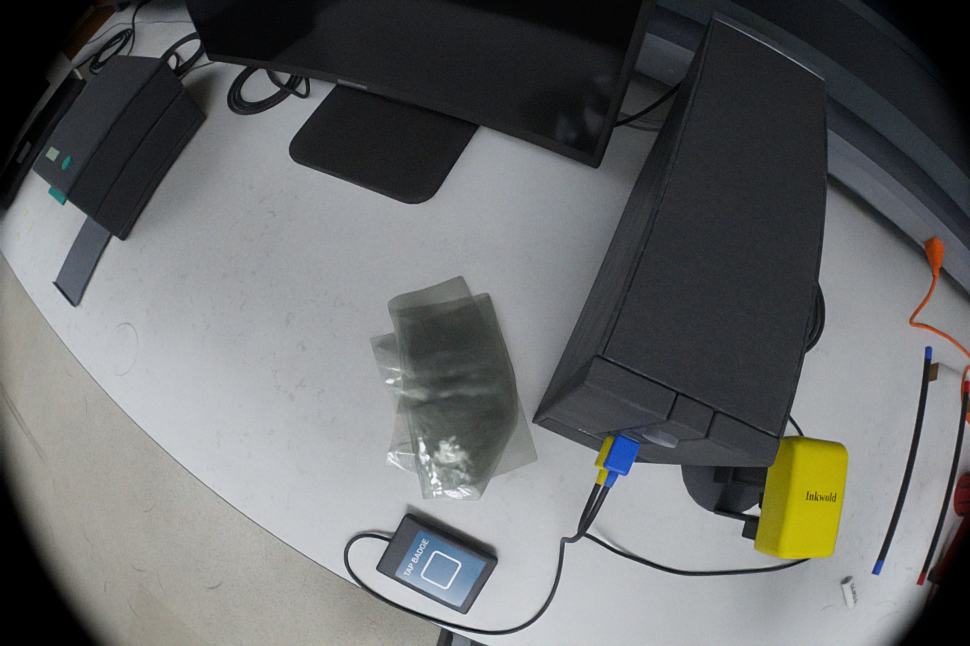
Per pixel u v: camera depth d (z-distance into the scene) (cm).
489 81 36.5
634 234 24.8
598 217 51.8
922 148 38.3
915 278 50.6
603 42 28.2
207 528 122.7
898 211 42.2
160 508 123.3
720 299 19.8
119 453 127.8
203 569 118.4
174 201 53.1
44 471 122.5
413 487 44.0
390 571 39.8
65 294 48.7
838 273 50.4
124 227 50.1
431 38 34.1
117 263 50.8
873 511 41.8
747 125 22.7
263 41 40.7
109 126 39.3
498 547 42.5
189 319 48.5
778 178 21.7
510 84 35.9
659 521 43.0
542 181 53.0
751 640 38.3
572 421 31.0
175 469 127.6
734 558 41.5
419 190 51.3
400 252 50.6
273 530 42.4
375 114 54.5
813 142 22.7
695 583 40.9
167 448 44.3
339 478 44.1
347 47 38.3
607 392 18.8
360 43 37.3
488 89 37.5
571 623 40.1
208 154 55.1
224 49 43.8
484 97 38.6
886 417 45.1
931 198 38.8
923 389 38.9
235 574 118.7
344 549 42.1
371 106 54.9
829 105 41.5
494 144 54.4
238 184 53.4
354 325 48.4
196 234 51.6
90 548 115.5
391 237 51.1
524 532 42.9
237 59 45.2
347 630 115.5
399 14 32.5
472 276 49.8
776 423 18.3
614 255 34.5
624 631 39.6
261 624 114.2
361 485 44.0
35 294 49.7
